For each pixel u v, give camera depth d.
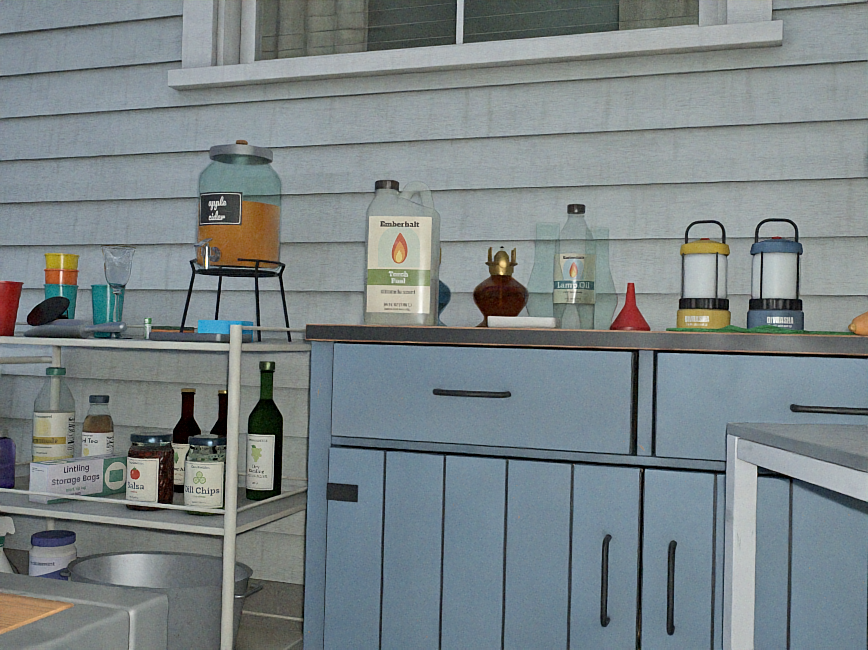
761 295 1.714
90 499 1.802
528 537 1.517
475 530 1.546
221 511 1.706
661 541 1.448
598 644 1.476
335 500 1.630
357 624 1.611
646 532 1.456
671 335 1.455
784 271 1.700
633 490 1.464
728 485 1.237
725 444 1.421
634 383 1.493
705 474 1.429
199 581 2.112
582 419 1.493
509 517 1.528
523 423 1.525
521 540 1.521
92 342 1.810
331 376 1.660
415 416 1.586
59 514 1.825
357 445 1.642
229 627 1.691
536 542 1.512
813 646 1.373
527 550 1.517
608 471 1.478
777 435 1.093
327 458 1.658
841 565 1.364
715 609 1.420
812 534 1.378
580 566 1.488
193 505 1.815
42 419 2.174
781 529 1.392
